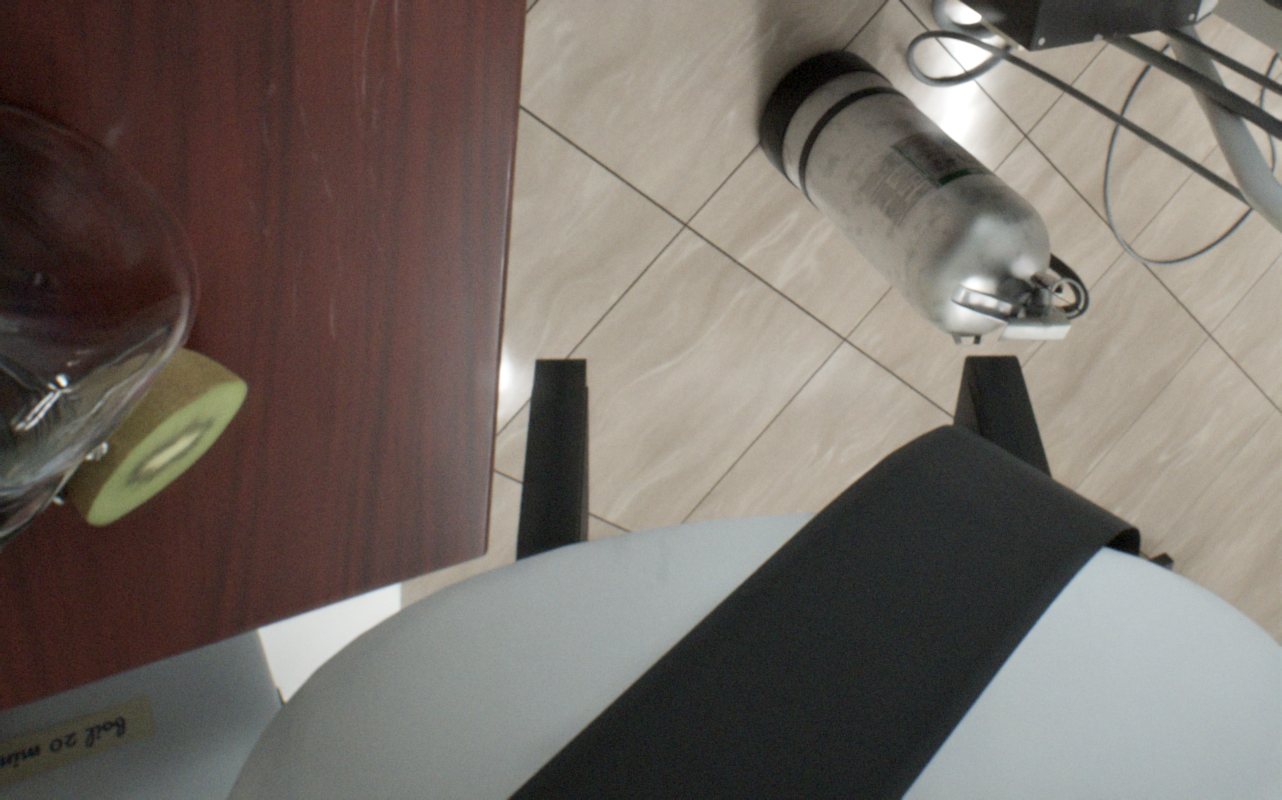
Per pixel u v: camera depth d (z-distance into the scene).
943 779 0.071
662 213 1.841
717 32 1.760
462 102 0.484
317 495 0.524
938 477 0.090
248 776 0.083
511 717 0.075
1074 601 0.083
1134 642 0.082
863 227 1.674
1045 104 2.151
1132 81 2.238
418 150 0.483
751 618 0.076
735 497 2.168
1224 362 2.774
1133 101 2.262
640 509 2.066
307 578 0.539
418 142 0.482
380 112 0.469
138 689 0.715
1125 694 0.078
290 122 0.454
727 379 2.043
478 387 0.542
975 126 2.089
